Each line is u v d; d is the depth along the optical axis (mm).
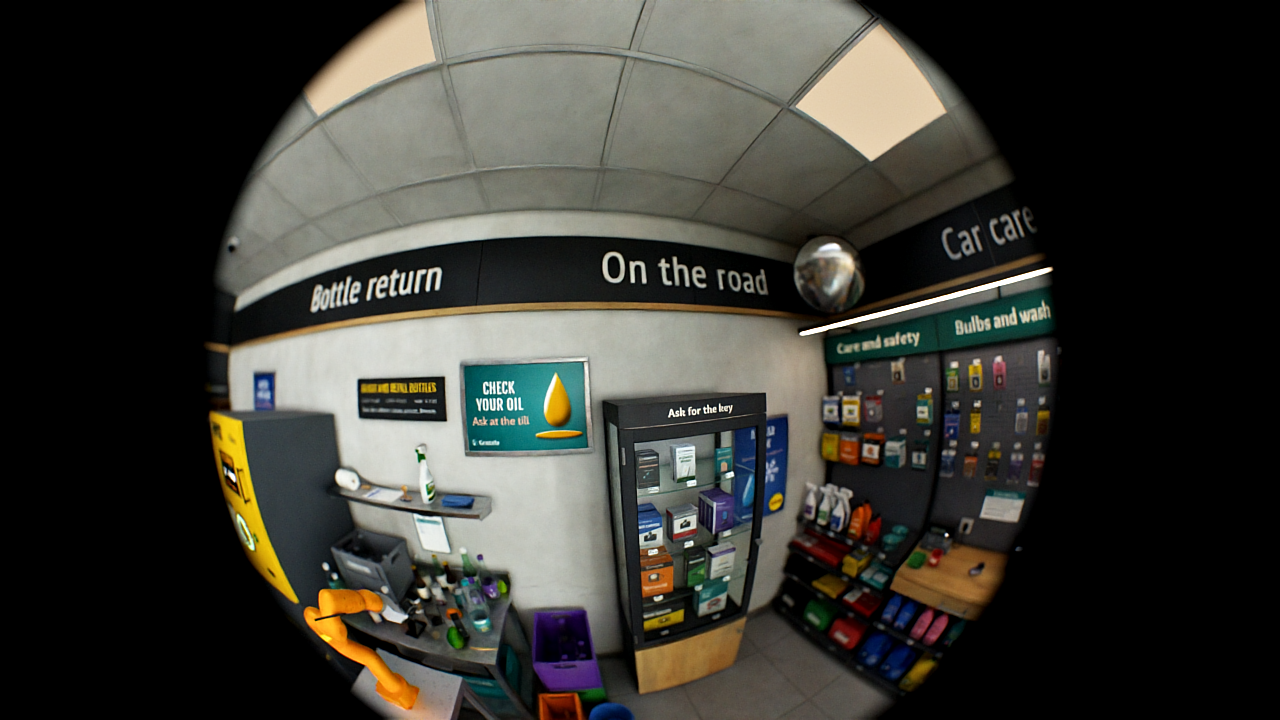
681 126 784
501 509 1147
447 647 511
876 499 1160
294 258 773
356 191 664
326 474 744
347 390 969
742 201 1276
